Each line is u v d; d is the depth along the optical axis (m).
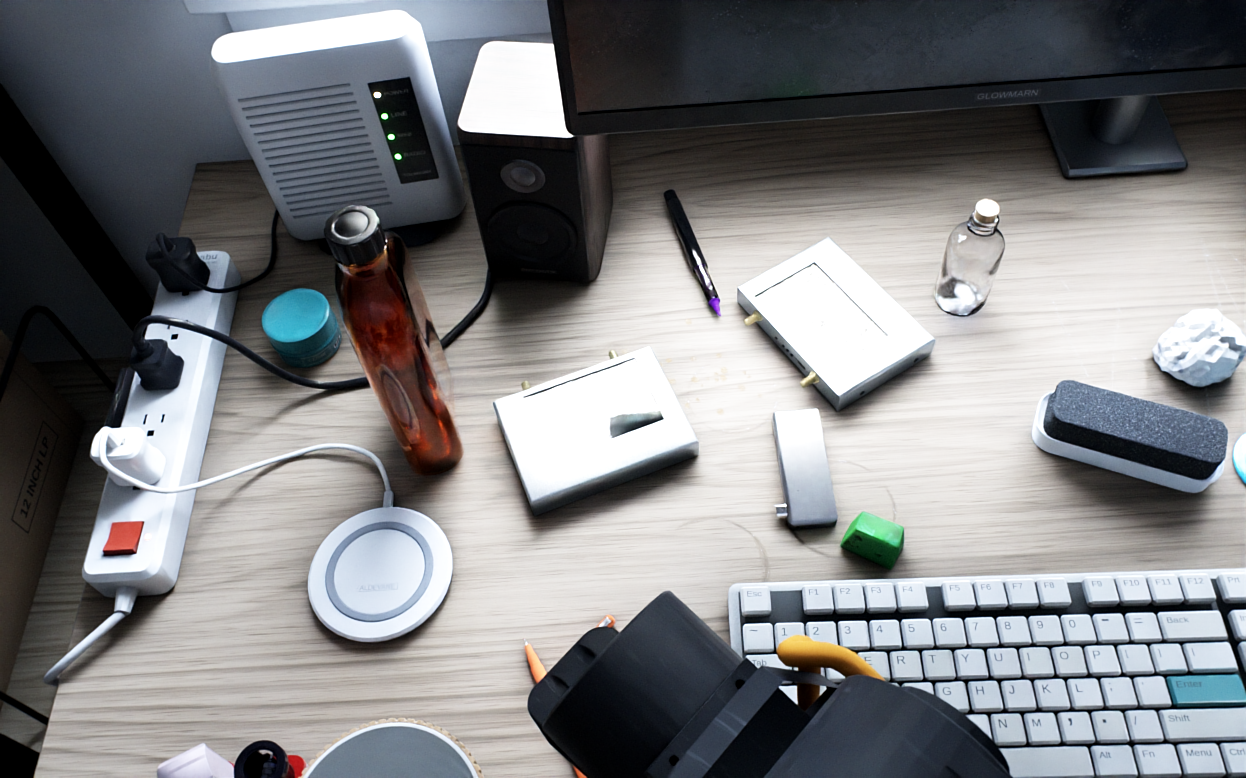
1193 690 0.608
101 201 0.999
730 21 0.593
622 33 0.597
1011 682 0.617
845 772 0.257
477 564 0.708
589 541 0.713
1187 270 0.813
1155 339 0.779
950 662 0.624
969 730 0.271
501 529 0.721
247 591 0.706
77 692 0.673
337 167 0.804
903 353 0.760
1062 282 0.813
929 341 0.765
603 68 0.616
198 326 0.723
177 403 0.754
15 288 1.097
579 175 0.732
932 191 0.873
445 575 0.695
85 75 0.878
